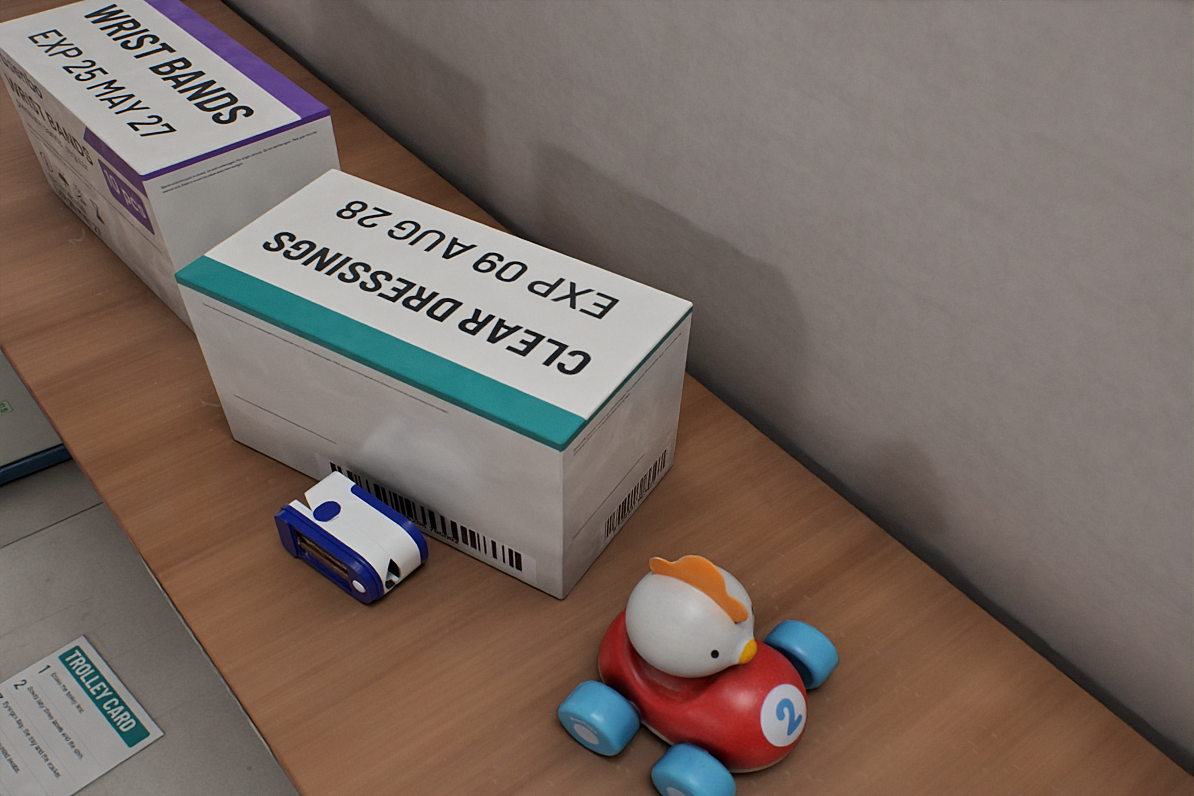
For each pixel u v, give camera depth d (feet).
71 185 2.151
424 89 2.326
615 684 1.467
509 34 1.960
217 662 1.551
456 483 1.551
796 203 1.581
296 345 1.514
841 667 1.573
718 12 1.516
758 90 1.529
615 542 1.717
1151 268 1.185
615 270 2.072
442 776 1.442
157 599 3.647
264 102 1.884
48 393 1.908
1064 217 1.240
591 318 1.512
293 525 1.591
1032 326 1.352
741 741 1.374
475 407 1.392
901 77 1.323
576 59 1.836
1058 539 1.497
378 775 1.440
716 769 1.360
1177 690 1.460
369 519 1.601
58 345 1.993
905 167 1.388
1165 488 1.314
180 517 1.727
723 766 1.369
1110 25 1.089
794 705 1.400
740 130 1.599
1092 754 1.489
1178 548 1.342
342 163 2.423
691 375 2.042
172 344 2.003
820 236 1.576
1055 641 1.604
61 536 3.815
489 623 1.608
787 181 1.574
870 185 1.450
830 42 1.384
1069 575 1.515
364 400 1.522
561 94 1.923
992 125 1.255
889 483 1.731
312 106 1.879
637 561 1.693
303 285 1.544
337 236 1.625
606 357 1.459
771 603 1.646
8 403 3.718
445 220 1.659
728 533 1.736
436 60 2.221
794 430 1.866
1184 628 1.398
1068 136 1.186
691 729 1.395
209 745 3.293
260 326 1.529
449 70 2.199
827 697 1.539
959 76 1.258
